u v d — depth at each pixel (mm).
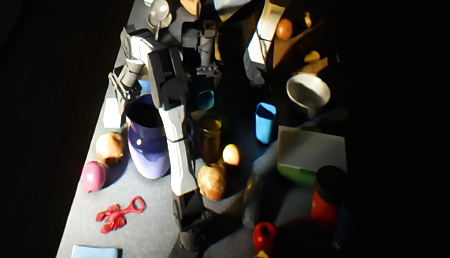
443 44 3576
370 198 2709
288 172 1604
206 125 1678
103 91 3458
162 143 1587
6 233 2702
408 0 3571
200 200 1432
